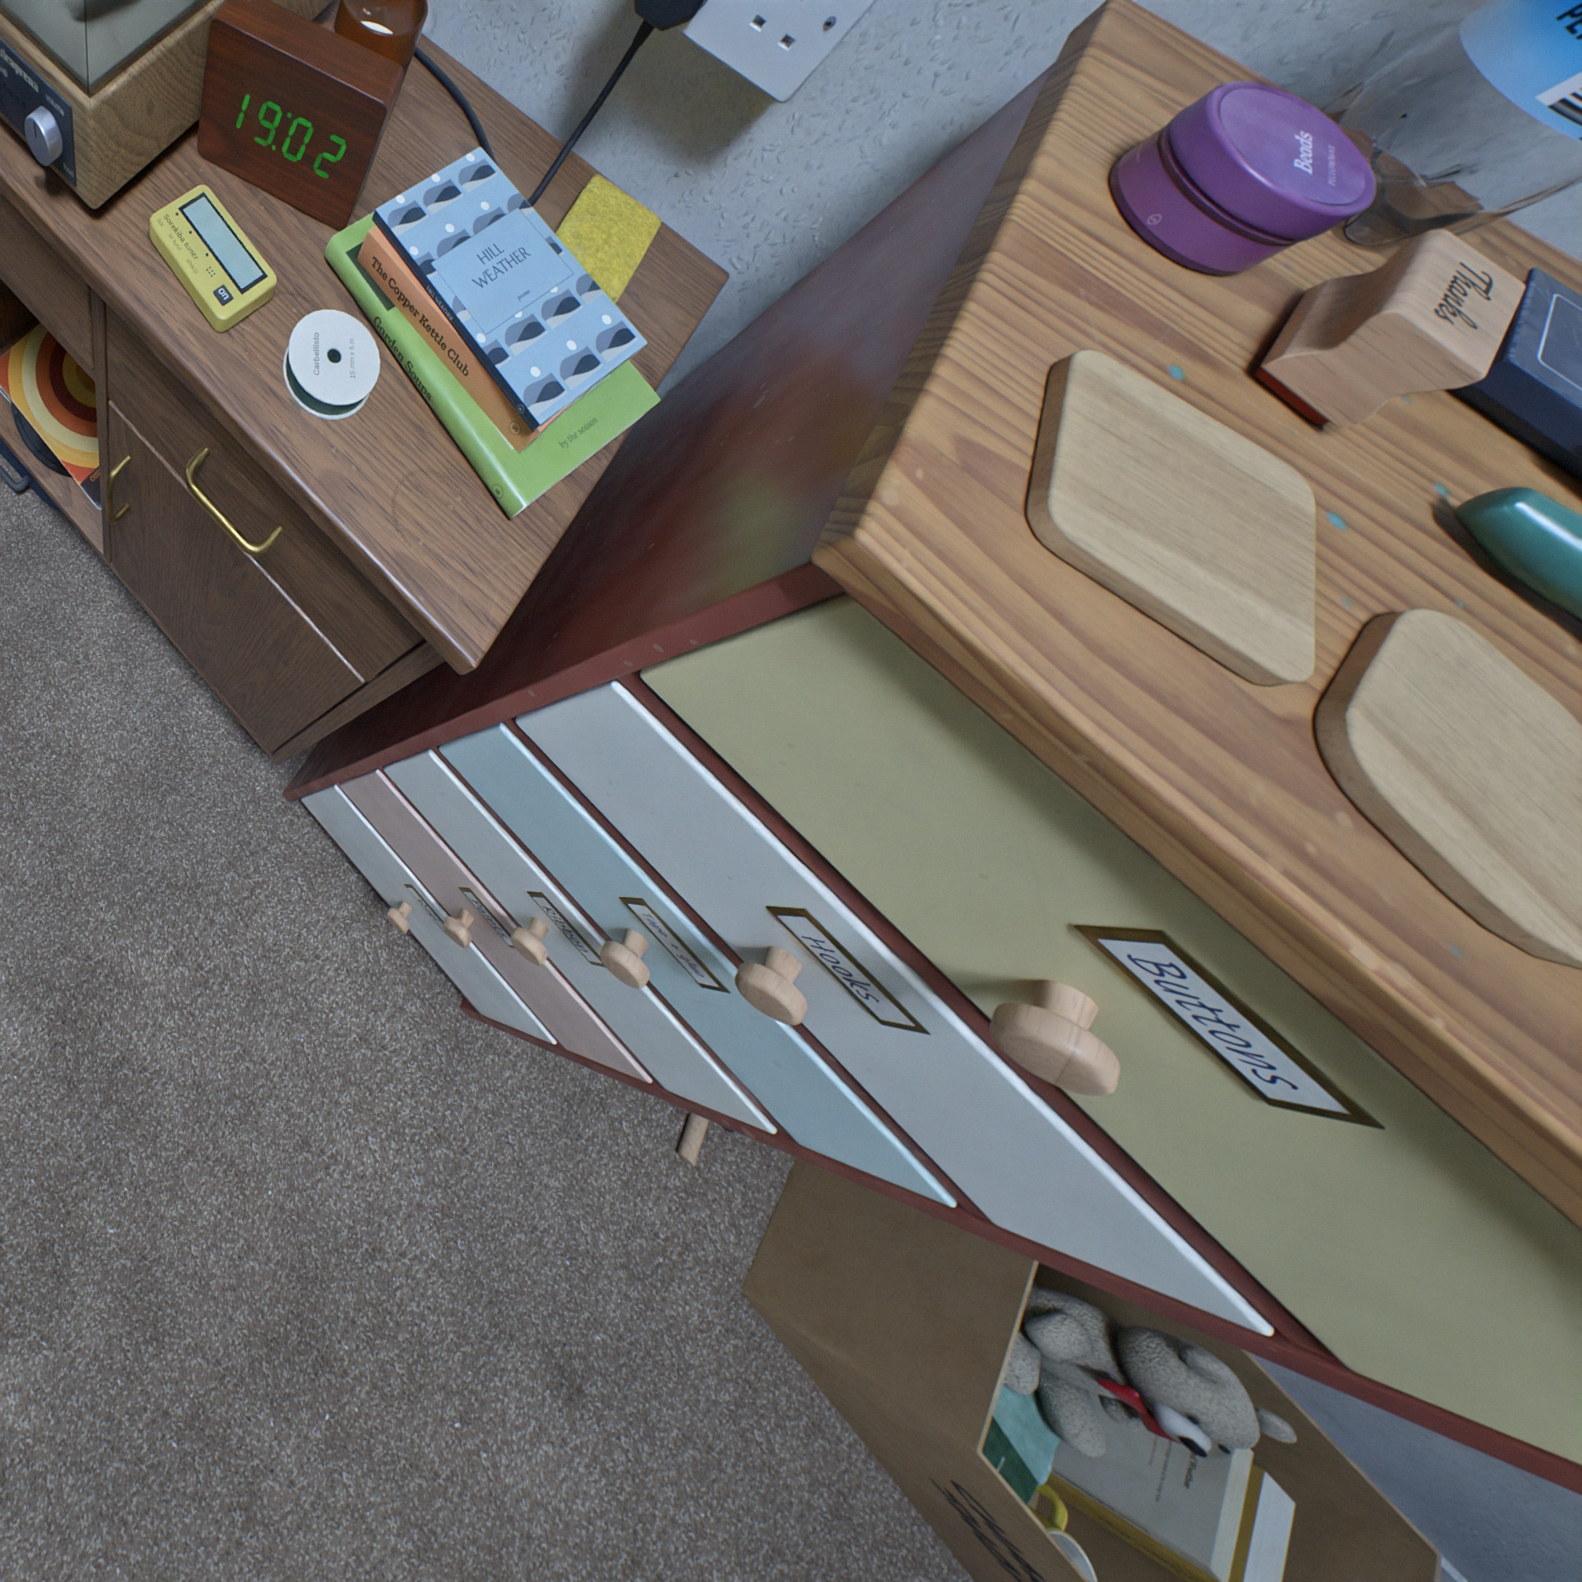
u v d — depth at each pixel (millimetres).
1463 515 241
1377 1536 684
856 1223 861
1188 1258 305
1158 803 212
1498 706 216
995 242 283
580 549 537
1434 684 217
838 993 379
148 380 568
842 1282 834
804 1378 890
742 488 353
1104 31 331
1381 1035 202
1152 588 223
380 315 487
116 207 527
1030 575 232
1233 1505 710
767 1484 855
